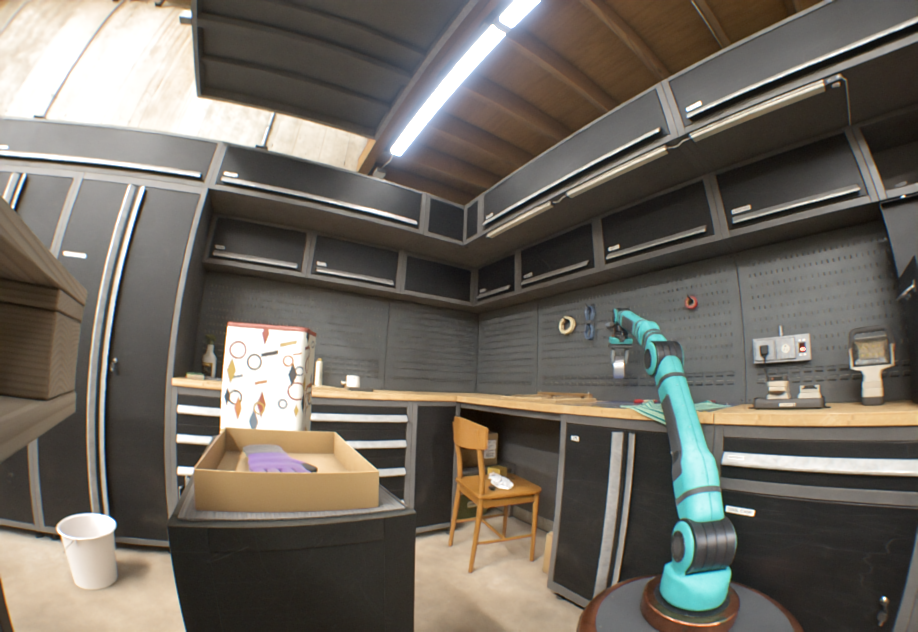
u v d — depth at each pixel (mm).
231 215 1817
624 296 1768
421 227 2161
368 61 1321
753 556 660
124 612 689
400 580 417
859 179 629
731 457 791
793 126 762
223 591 290
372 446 1824
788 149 858
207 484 333
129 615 688
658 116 1092
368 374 2491
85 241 1096
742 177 1049
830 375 879
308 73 1413
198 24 907
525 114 1847
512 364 2533
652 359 983
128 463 1148
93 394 1082
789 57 597
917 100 377
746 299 1185
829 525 499
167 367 1331
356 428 1816
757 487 712
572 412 1371
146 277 1288
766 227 974
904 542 313
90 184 1097
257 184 1607
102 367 1125
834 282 842
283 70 1364
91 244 1117
